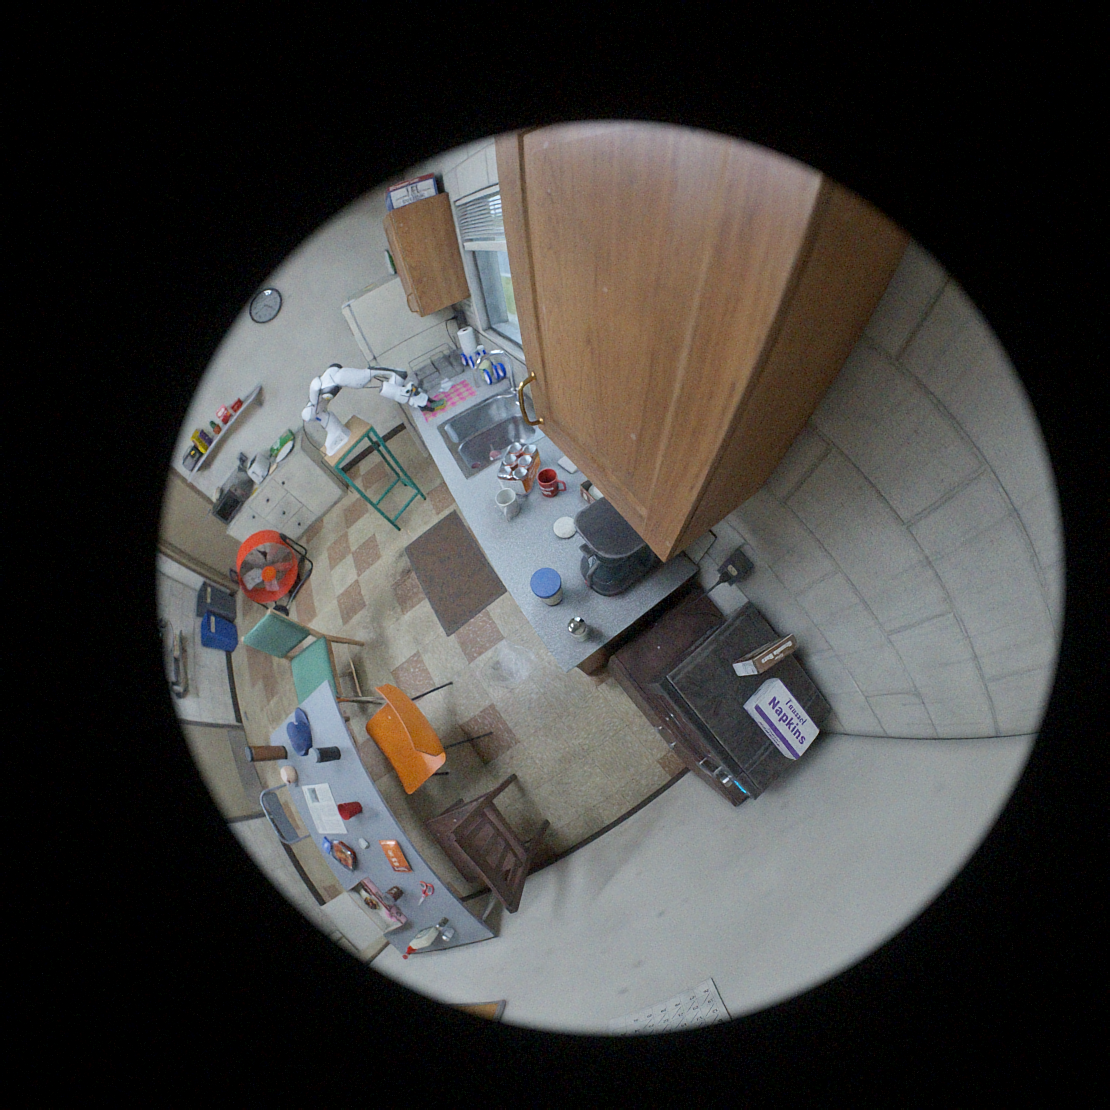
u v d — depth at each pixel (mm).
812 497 522
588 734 1685
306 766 825
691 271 159
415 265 764
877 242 77
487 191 420
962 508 239
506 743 1637
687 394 263
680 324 212
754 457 388
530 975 379
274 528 1702
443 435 1318
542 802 1511
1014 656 184
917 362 193
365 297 904
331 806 770
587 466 587
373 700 1361
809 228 69
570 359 382
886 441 316
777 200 63
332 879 934
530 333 410
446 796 1466
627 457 443
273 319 666
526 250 252
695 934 405
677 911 533
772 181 51
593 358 340
